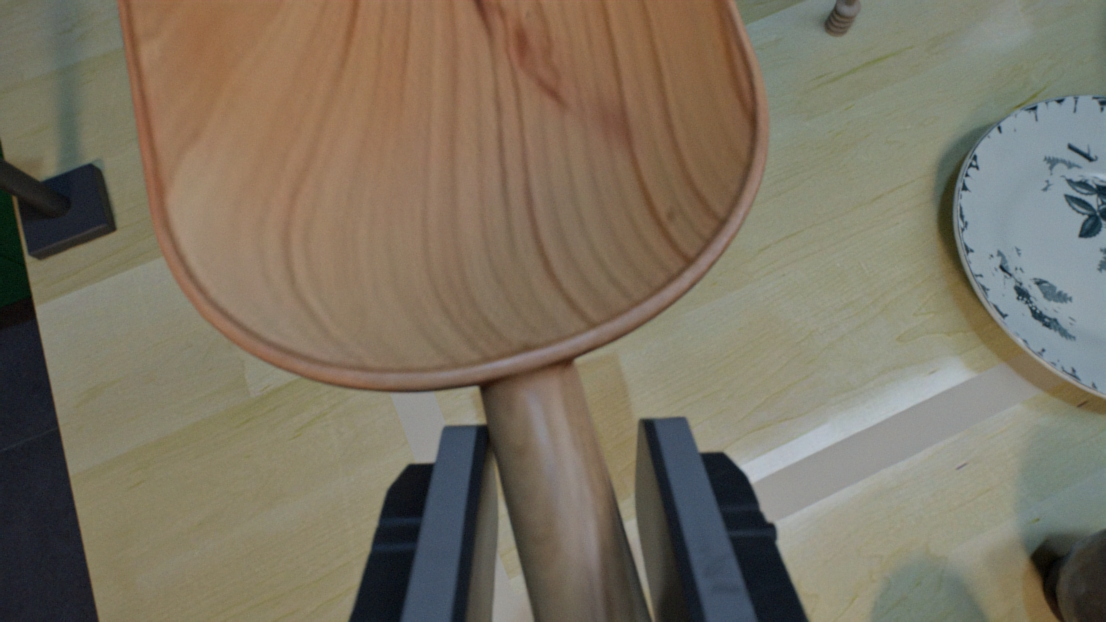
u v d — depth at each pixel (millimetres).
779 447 407
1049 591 373
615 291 84
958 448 405
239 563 389
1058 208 450
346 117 96
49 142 486
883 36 506
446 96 97
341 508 399
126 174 476
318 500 400
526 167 94
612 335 81
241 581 386
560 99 97
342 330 84
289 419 417
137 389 424
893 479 399
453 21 101
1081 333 419
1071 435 406
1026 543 387
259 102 95
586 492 79
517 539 80
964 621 374
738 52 90
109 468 408
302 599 383
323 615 380
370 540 392
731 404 416
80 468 409
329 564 388
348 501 400
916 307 435
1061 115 452
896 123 481
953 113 483
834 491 397
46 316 442
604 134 94
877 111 484
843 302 437
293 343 81
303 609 381
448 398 420
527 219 92
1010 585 379
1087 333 419
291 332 82
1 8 527
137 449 412
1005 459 402
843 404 415
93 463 410
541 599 77
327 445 411
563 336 81
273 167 92
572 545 76
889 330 430
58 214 449
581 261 88
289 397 421
